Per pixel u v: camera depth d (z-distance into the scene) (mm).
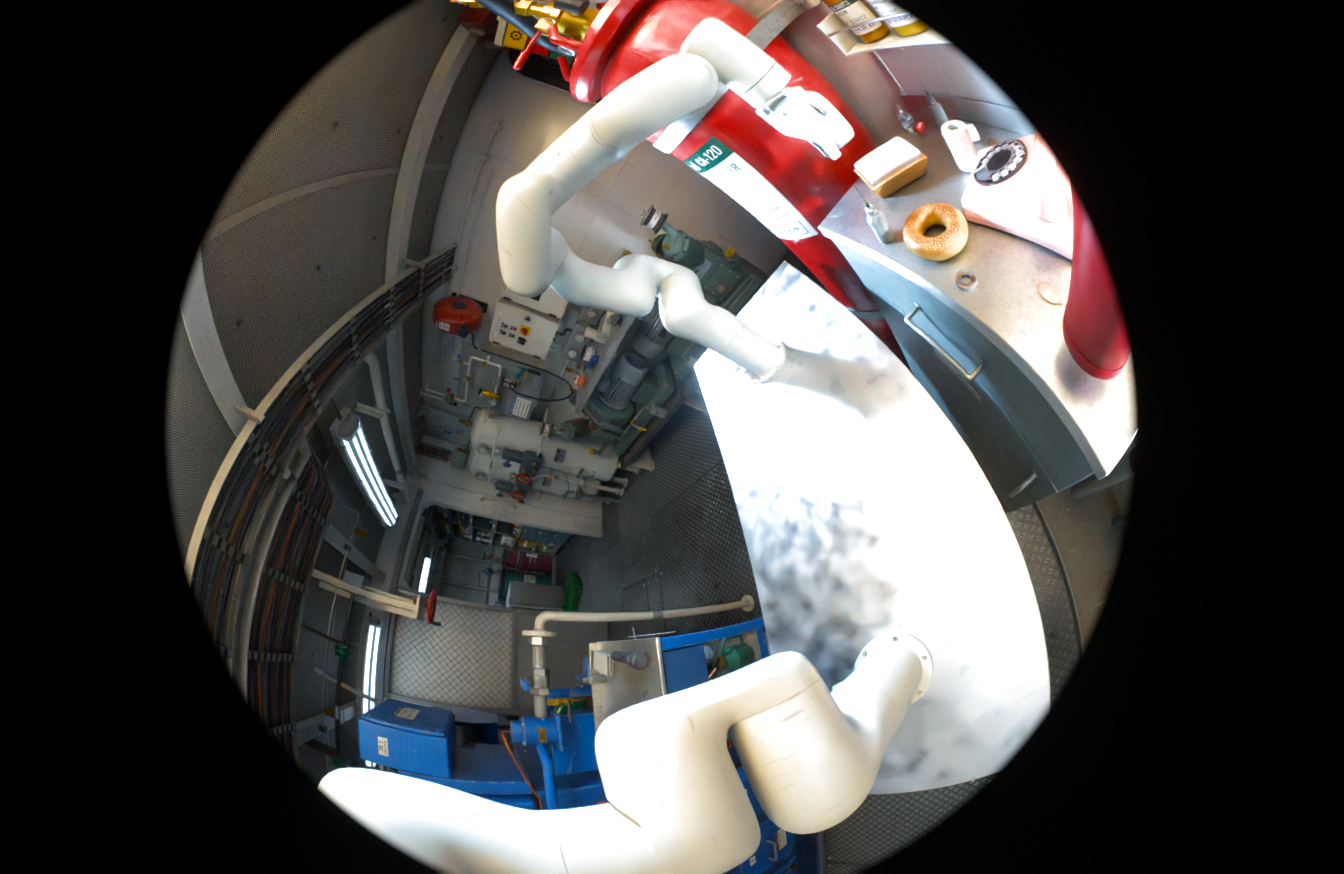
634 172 1228
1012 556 142
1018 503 291
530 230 299
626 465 2349
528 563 4404
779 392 596
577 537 3876
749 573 1314
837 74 221
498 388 1943
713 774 90
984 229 141
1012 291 125
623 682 584
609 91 305
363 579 869
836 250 530
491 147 955
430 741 324
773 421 592
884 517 331
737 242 1602
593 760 518
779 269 678
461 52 297
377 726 258
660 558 2027
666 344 1768
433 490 2282
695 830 54
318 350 518
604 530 3087
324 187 301
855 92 241
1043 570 233
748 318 756
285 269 317
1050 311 82
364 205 550
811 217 471
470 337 1872
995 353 178
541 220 293
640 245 1582
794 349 583
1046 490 151
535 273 359
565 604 3497
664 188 1316
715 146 380
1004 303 137
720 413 763
